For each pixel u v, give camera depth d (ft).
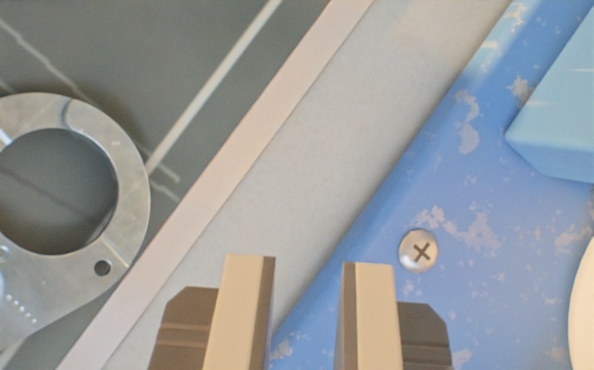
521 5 0.865
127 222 0.761
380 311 0.469
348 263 0.507
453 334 0.859
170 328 0.471
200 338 0.465
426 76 0.866
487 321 0.870
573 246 0.896
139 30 0.773
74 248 0.769
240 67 0.804
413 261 0.832
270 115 0.815
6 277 0.731
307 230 0.839
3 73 0.740
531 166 0.873
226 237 0.814
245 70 0.806
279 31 0.813
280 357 0.806
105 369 0.787
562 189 0.886
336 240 0.849
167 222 0.792
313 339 0.812
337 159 0.843
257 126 0.812
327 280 0.821
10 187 0.748
